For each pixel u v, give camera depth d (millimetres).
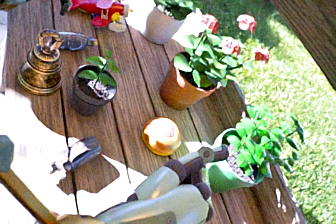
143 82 682
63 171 454
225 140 577
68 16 677
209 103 773
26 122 467
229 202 604
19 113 469
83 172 471
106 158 510
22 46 552
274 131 482
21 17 594
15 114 464
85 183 462
